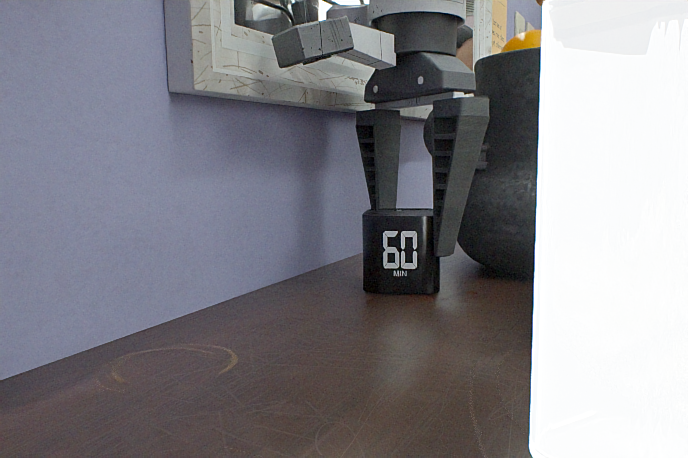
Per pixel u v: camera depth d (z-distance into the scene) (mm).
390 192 502
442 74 408
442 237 432
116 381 284
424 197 816
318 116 551
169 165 386
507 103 483
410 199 770
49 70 307
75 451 217
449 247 439
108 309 348
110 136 343
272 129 487
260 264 481
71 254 324
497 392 265
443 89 410
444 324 370
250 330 363
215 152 426
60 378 289
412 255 440
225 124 434
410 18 425
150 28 366
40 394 270
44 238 309
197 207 412
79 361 312
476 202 500
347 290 464
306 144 535
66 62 315
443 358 309
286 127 505
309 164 542
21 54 293
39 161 304
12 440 226
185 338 349
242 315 397
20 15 291
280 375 289
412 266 441
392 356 313
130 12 351
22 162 296
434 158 426
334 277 513
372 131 520
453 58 432
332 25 394
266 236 487
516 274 507
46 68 305
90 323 337
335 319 384
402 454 212
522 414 242
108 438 227
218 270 435
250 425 236
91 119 331
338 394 265
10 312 294
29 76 297
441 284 480
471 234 508
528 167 476
